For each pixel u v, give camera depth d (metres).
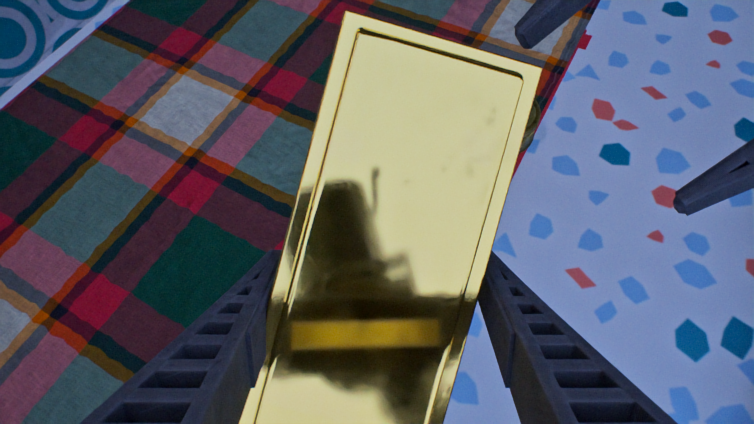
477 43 0.658
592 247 0.504
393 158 0.113
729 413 0.422
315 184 0.114
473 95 0.113
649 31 0.653
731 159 0.136
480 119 0.113
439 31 0.673
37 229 0.549
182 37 0.695
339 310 0.114
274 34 0.687
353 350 0.115
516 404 0.102
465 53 0.115
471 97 0.113
